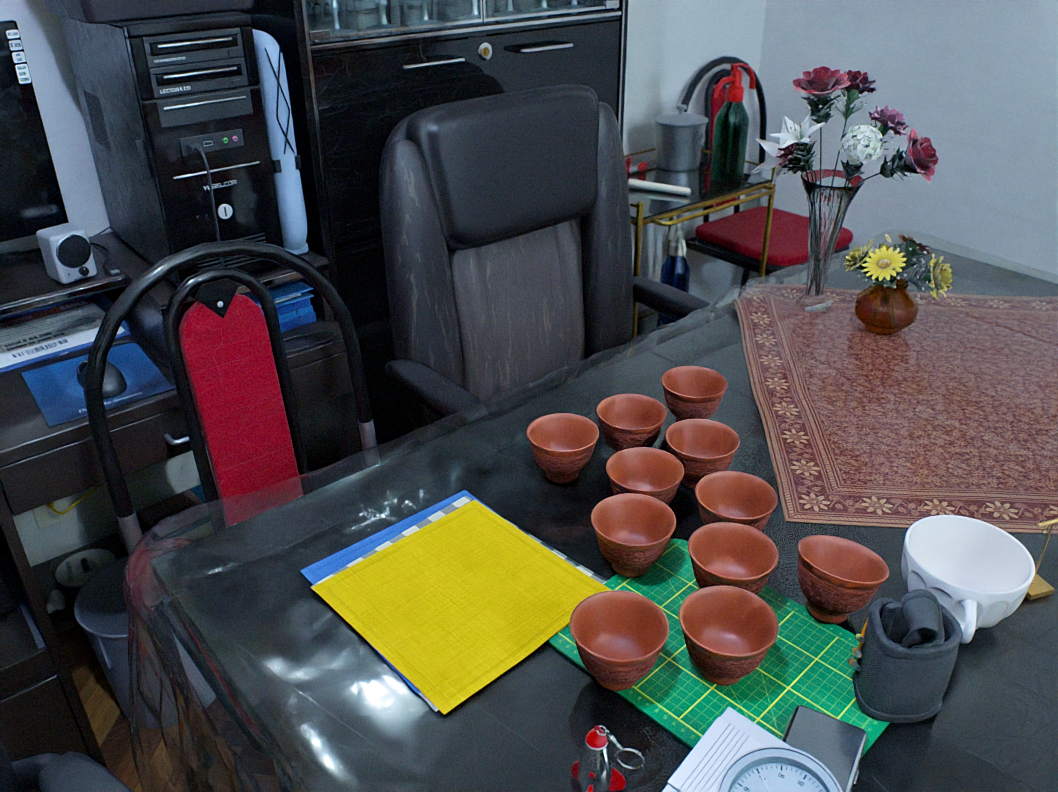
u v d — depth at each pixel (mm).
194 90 1314
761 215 2868
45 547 1916
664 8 2504
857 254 1414
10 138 1419
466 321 1610
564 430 1122
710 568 920
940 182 2528
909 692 751
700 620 834
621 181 1721
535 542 992
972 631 804
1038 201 2336
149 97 1276
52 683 1440
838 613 860
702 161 2865
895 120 1411
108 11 1240
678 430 1099
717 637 837
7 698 1399
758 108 2926
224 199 1405
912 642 730
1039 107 2259
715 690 807
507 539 997
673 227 2665
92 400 1213
